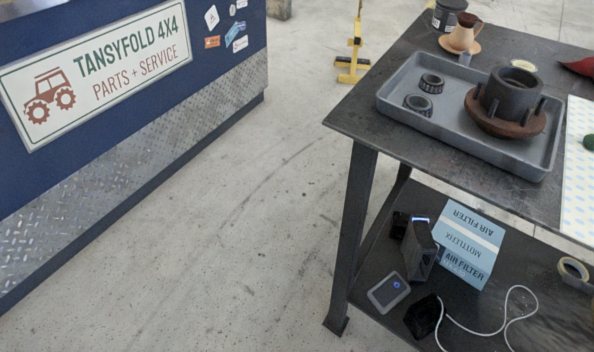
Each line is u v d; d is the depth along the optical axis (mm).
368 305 1258
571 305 1282
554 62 1105
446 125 846
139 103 1608
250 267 1596
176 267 1584
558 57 1131
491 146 732
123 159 1632
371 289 1279
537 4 4187
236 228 1746
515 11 3999
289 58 3029
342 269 1188
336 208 1858
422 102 891
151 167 1797
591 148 787
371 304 1261
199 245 1670
